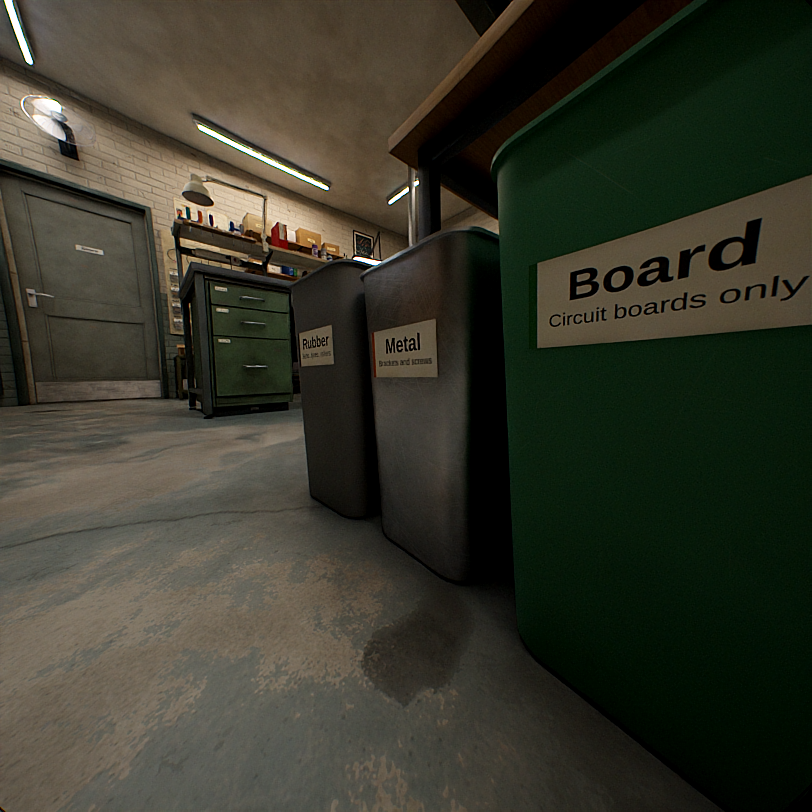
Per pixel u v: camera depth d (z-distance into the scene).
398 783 0.179
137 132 3.261
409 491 0.365
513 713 0.210
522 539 0.241
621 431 0.183
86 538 0.450
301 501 0.548
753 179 0.143
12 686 0.250
